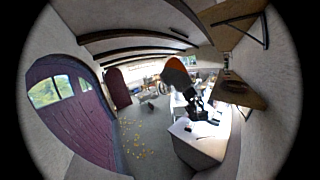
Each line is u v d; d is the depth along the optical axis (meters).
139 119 2.136
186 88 0.288
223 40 0.260
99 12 0.296
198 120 0.254
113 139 1.336
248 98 0.105
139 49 2.309
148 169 0.651
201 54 3.482
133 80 5.150
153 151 1.009
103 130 1.165
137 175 0.538
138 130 1.652
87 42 0.600
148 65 5.740
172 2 0.401
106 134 1.148
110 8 0.328
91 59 1.192
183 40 2.246
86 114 0.787
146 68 5.677
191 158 0.443
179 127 0.564
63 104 0.311
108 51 1.606
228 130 0.314
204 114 0.251
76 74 0.712
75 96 0.602
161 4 0.499
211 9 0.069
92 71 1.303
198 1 0.362
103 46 1.200
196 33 1.613
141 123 1.926
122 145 1.169
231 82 0.233
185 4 0.456
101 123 1.270
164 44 2.693
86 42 0.582
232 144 0.170
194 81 4.391
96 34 0.624
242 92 0.137
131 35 1.147
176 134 0.498
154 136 1.389
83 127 0.557
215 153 0.226
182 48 3.774
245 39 0.118
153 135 1.423
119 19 0.613
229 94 0.174
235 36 0.159
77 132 0.391
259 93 0.081
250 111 0.119
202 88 1.426
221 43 0.324
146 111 2.544
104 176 0.197
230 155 0.130
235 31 0.119
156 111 2.409
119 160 0.781
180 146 0.526
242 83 0.169
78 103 0.649
